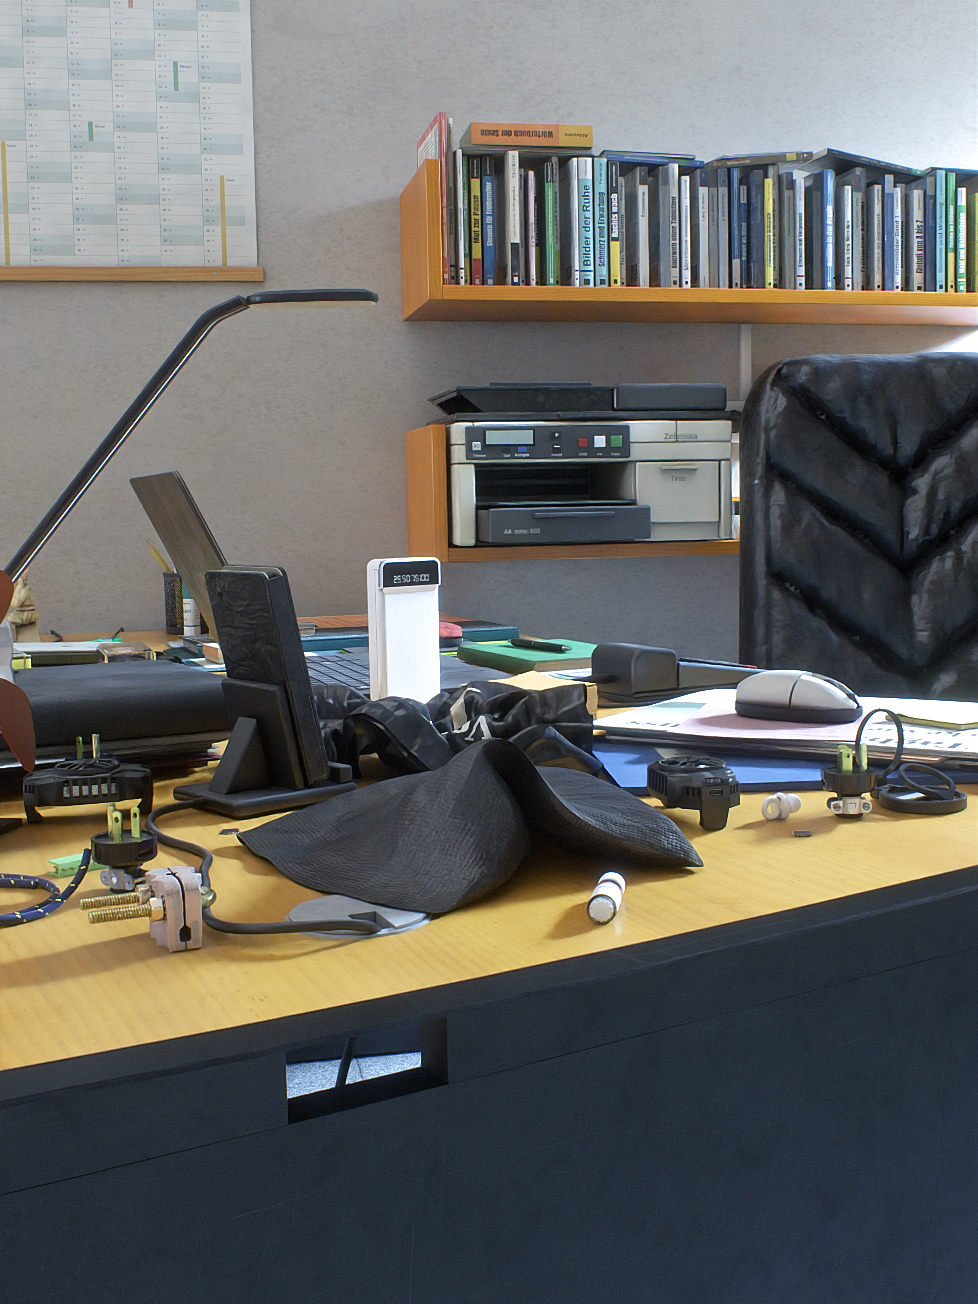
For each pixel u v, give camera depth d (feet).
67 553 7.891
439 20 8.023
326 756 3.321
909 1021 3.100
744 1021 2.852
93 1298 2.203
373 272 8.083
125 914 2.221
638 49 8.267
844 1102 3.017
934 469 7.347
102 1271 2.207
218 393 7.974
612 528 7.171
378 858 2.601
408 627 4.640
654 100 8.315
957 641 7.255
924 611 7.215
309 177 7.962
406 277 7.943
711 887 2.556
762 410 7.430
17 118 7.612
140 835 2.602
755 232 7.661
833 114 8.543
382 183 8.046
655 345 8.454
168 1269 2.264
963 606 7.173
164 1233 2.256
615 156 7.496
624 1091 2.710
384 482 8.208
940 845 2.818
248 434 8.029
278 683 3.263
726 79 8.390
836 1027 2.987
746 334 8.521
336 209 8.009
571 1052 2.640
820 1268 3.021
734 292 7.602
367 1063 8.147
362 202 8.034
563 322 8.330
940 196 7.844
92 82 7.672
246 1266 2.333
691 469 7.523
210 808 3.236
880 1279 3.121
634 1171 2.738
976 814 3.078
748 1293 2.919
